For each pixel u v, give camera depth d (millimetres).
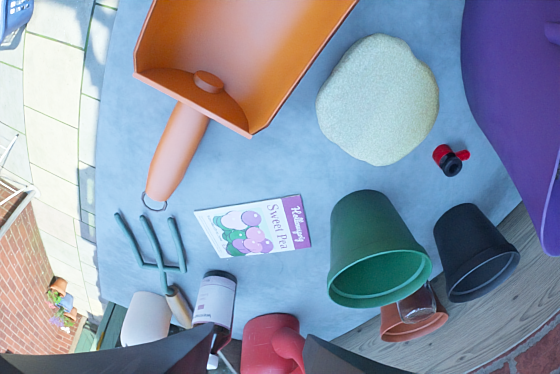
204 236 302
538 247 195
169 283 382
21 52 918
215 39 166
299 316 427
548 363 111
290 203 258
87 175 1409
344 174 237
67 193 1521
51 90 1068
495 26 98
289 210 264
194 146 198
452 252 225
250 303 402
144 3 153
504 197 241
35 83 1036
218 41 168
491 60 112
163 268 331
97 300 2606
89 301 2678
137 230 306
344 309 407
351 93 157
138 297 399
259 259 324
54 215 1686
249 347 395
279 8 150
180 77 162
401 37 159
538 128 78
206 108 152
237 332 493
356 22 157
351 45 167
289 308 408
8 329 1389
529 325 164
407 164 225
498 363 194
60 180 1452
